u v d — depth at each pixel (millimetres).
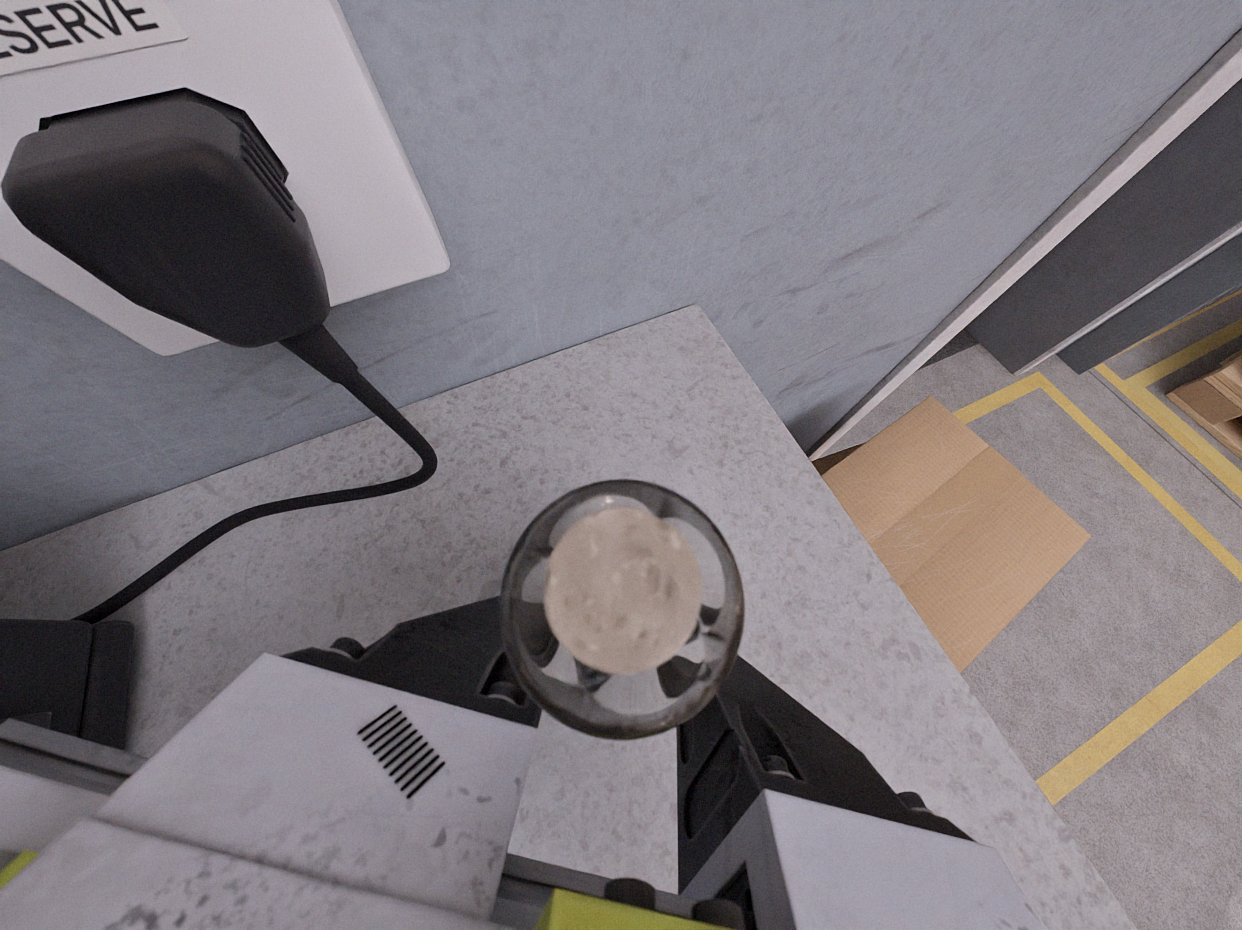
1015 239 404
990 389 1316
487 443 219
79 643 151
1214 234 864
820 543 197
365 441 219
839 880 53
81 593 184
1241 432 1229
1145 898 786
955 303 491
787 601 185
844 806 65
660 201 190
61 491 182
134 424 170
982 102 223
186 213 68
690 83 151
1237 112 781
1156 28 230
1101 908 141
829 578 190
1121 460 1208
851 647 177
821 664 174
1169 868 806
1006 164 284
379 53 110
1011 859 146
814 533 199
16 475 166
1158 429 1256
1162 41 242
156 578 183
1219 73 279
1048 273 1155
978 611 426
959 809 153
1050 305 1179
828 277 312
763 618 182
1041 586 437
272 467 212
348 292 116
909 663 175
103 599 183
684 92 153
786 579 190
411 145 131
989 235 370
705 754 83
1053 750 894
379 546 195
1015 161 286
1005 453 1216
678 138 167
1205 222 869
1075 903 141
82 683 148
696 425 225
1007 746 162
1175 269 938
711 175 189
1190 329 1439
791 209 231
